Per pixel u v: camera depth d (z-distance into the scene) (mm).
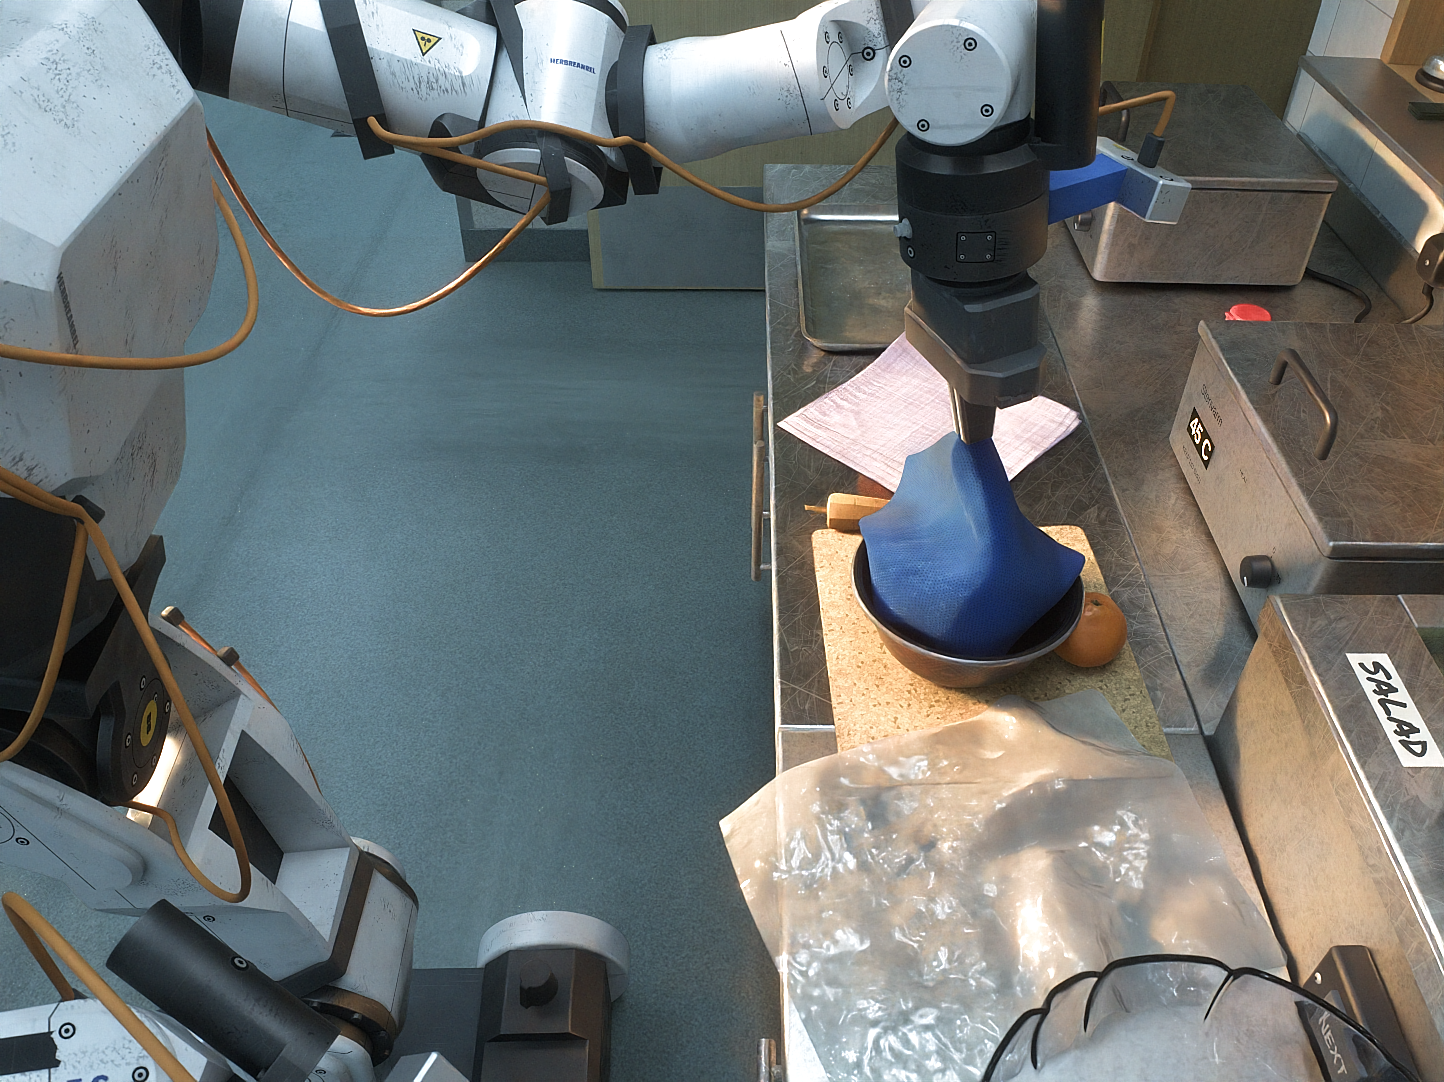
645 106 662
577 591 2140
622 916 1632
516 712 1919
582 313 2908
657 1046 1488
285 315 2912
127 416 507
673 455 2456
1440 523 773
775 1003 1533
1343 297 1290
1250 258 1266
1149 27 2528
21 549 491
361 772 1824
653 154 669
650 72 658
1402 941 552
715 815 1763
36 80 437
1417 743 617
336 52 632
